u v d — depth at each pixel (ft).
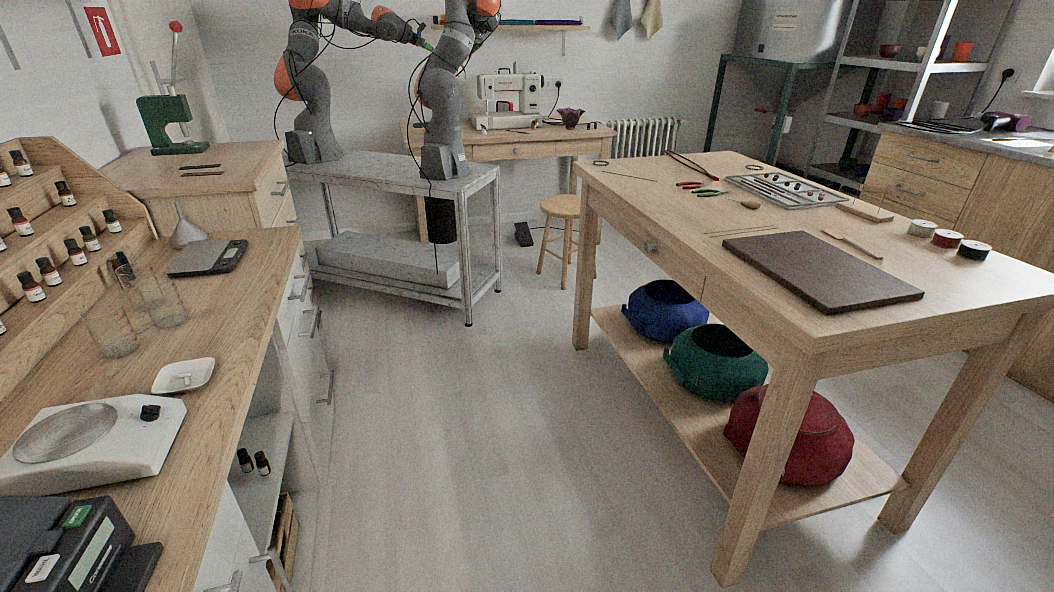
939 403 6.528
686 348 5.660
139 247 4.403
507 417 6.242
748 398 4.919
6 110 4.043
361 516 5.000
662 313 6.357
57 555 1.668
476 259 10.248
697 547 4.736
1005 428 6.139
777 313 3.140
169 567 1.929
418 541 4.768
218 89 9.245
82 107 5.073
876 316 3.090
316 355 5.318
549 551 4.689
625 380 6.891
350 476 5.430
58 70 4.771
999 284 3.473
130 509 2.152
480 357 7.327
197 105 7.949
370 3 9.244
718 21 11.201
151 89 6.483
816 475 4.390
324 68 9.547
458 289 8.125
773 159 10.462
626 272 9.781
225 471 2.401
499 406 6.416
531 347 7.557
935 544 4.781
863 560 4.635
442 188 6.954
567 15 10.276
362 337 7.756
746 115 12.561
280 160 6.299
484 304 8.664
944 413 4.234
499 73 9.572
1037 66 7.761
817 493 4.505
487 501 5.165
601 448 5.808
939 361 7.325
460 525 4.920
